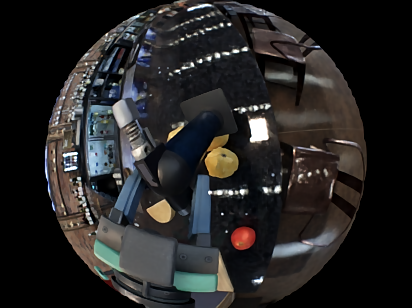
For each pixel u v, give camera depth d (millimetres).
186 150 111
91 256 1103
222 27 260
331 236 744
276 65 1033
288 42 243
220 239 343
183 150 109
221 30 266
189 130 135
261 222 288
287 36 349
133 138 80
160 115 394
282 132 1147
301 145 1064
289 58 422
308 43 558
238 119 294
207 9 249
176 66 354
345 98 550
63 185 1181
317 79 797
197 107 203
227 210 326
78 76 1116
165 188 94
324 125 890
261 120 271
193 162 114
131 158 507
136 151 82
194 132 134
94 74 1318
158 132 402
